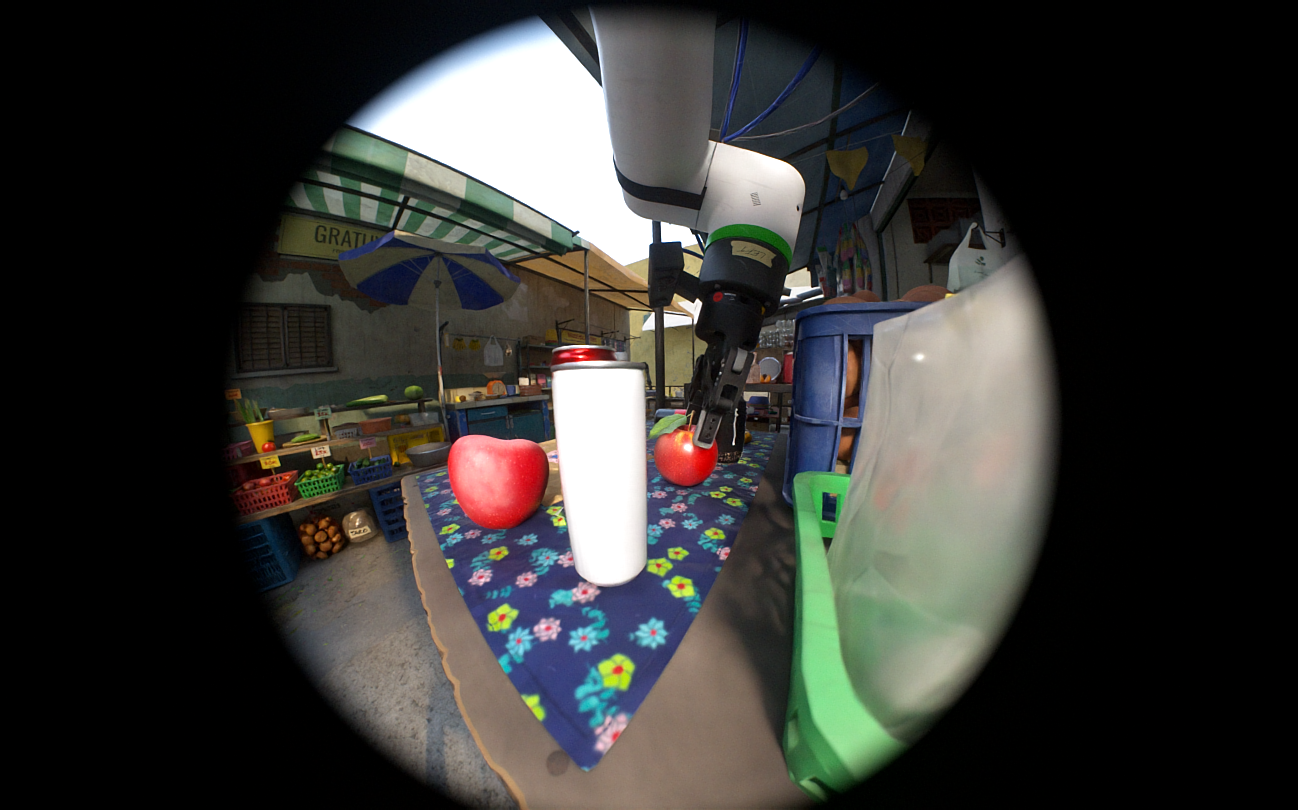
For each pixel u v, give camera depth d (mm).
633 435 115
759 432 540
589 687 71
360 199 1045
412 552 140
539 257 2607
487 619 98
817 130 888
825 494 169
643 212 239
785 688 64
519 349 2871
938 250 1281
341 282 1435
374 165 546
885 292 1775
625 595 122
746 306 210
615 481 112
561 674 75
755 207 177
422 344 2286
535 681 71
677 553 158
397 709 324
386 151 562
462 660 74
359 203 1087
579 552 124
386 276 1552
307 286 1181
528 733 51
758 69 569
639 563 131
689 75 88
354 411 1734
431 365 2413
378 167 564
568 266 3066
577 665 80
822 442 167
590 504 113
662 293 247
